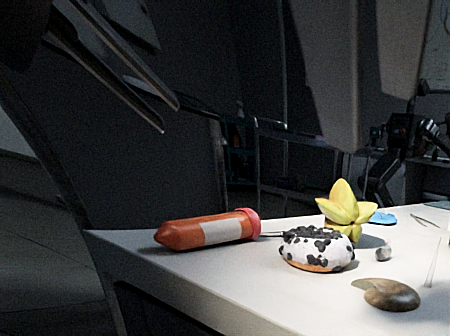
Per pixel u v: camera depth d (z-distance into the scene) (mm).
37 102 963
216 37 4674
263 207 4391
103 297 1730
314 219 557
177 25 4368
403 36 173
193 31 4484
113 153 1017
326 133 175
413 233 577
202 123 1038
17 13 330
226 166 5200
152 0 4208
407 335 243
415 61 175
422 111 3794
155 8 4226
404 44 174
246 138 5291
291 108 4679
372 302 281
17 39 335
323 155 4655
